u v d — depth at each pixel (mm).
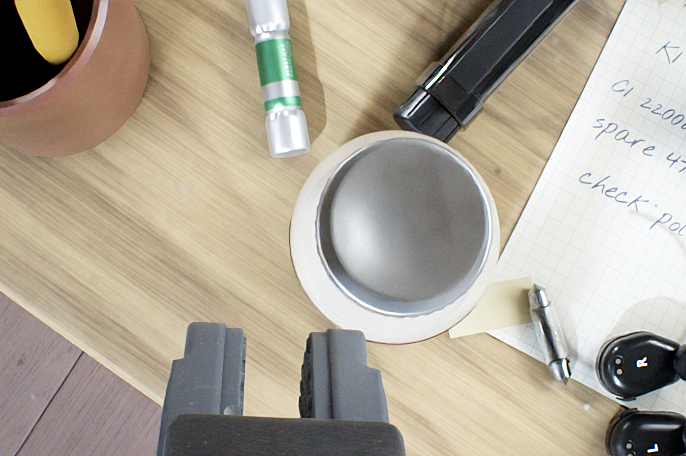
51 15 229
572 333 365
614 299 366
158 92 371
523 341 365
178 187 368
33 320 1158
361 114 371
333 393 196
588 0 375
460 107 349
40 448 1148
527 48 353
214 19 373
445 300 273
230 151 369
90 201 368
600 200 369
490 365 365
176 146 369
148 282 366
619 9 375
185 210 368
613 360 351
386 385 364
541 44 374
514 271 366
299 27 373
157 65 372
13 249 366
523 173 370
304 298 366
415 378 364
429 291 262
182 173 369
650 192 369
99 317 364
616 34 373
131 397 1153
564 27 374
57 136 332
